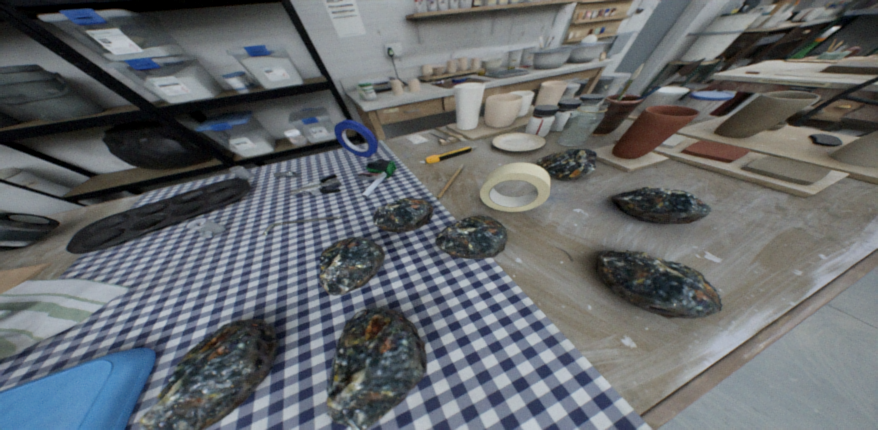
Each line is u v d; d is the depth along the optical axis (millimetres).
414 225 294
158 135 1162
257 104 1421
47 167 1292
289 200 431
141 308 270
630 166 399
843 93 774
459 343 208
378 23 1302
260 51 991
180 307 266
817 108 830
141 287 295
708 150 403
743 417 674
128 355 211
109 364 202
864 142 332
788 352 786
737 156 379
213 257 327
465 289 251
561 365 188
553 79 1561
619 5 1774
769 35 2465
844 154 350
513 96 580
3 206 1137
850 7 2562
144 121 1280
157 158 1217
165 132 1187
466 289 251
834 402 681
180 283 295
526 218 333
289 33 1194
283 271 295
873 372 726
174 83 985
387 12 1274
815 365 752
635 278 206
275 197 444
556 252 280
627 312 217
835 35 2711
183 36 1063
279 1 1067
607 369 184
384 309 222
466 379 187
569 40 1843
